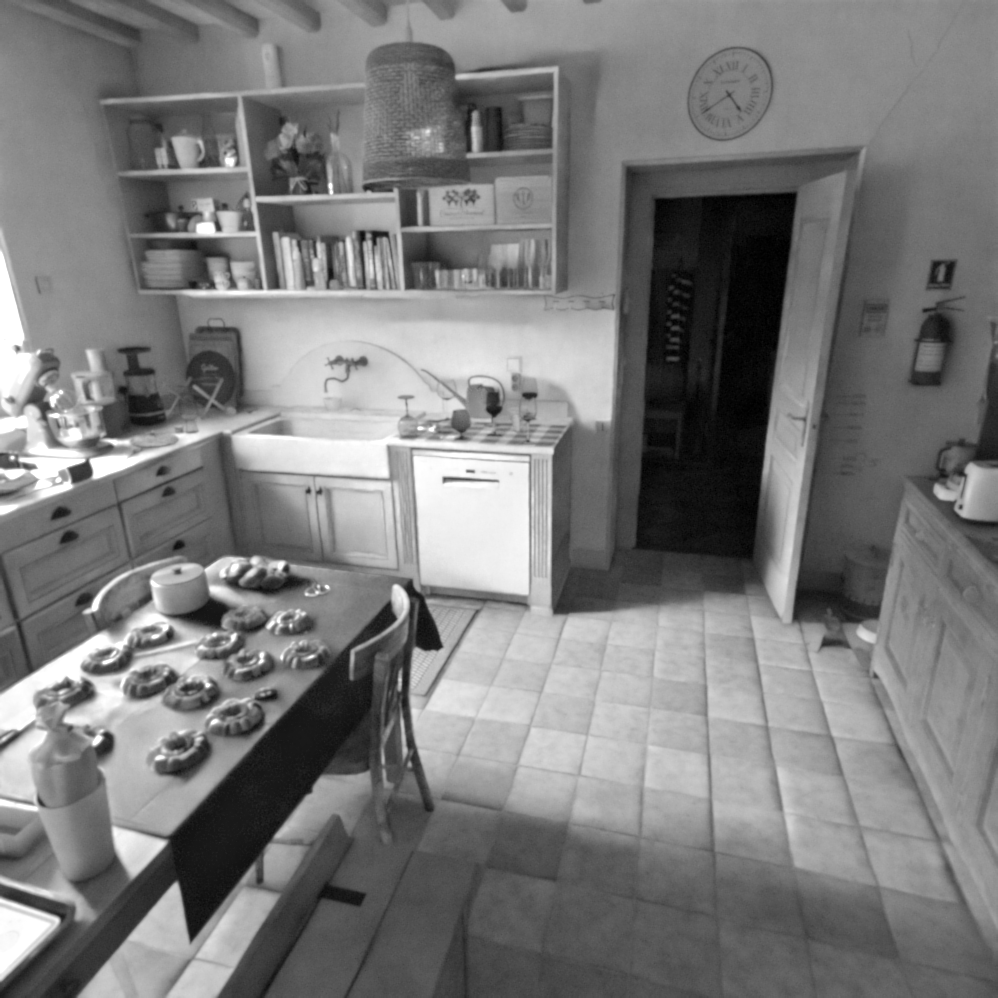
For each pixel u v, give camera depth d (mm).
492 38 3302
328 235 3815
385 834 1964
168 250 3739
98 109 3593
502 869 2102
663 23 3113
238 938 1915
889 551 3489
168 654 1869
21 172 3214
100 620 2001
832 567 3708
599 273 3518
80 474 2813
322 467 3557
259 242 3549
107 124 3552
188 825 1321
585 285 3554
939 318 3130
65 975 1148
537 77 3057
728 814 2290
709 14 3061
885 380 3350
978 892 2022
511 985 1778
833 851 2152
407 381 3945
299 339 4064
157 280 3801
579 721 2745
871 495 3538
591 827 2249
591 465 3861
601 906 1980
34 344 3319
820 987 1769
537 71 2978
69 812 1147
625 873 2080
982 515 2222
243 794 1473
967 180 3024
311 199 3412
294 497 3712
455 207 3256
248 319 4106
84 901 1167
